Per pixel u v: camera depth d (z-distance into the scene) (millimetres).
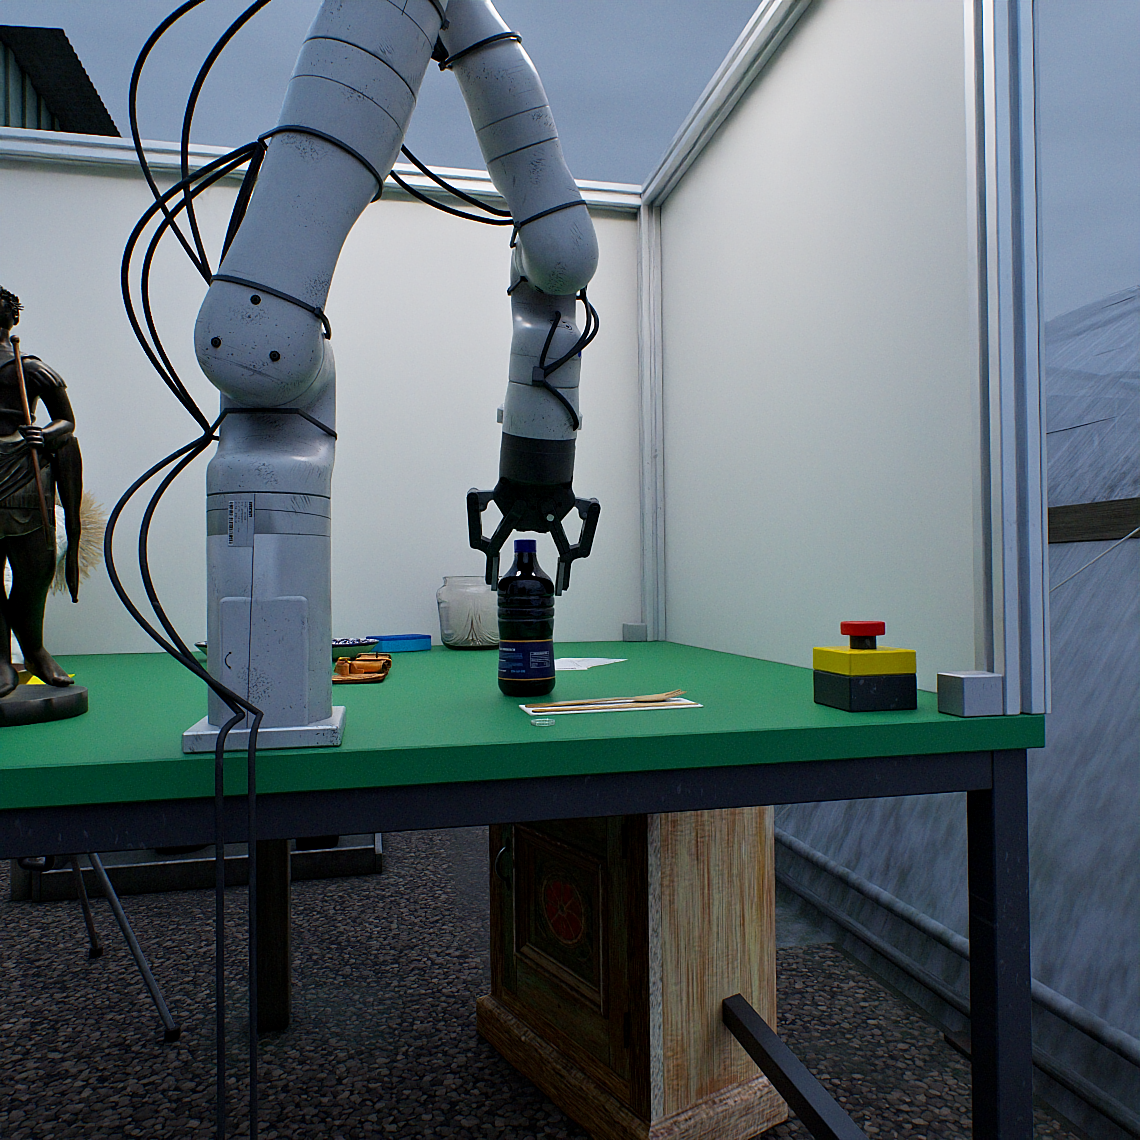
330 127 629
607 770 663
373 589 1657
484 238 1713
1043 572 750
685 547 1625
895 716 746
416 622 1674
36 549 787
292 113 634
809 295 1151
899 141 950
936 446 892
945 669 880
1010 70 760
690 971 1311
